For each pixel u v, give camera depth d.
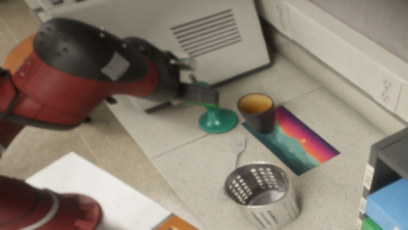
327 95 0.798
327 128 0.743
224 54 0.736
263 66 0.829
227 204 0.640
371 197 0.295
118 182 0.788
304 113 0.766
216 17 0.655
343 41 0.577
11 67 1.637
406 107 0.565
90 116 1.948
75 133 1.880
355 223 0.621
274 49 0.887
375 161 0.279
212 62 0.736
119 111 0.765
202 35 0.670
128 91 0.440
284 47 0.833
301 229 0.614
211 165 0.688
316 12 0.619
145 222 0.734
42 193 0.637
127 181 1.714
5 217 0.572
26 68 0.364
